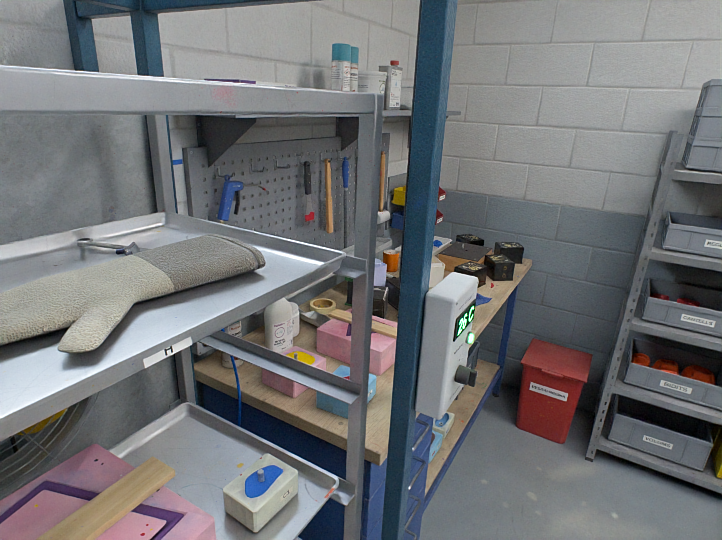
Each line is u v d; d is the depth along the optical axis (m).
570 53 2.261
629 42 2.131
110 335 0.448
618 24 2.131
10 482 0.818
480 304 1.926
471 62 2.509
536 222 2.572
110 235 0.742
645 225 2.284
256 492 0.727
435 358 0.717
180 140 1.236
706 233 1.862
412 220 0.653
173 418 0.945
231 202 1.343
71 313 0.444
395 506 0.836
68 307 0.448
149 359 0.393
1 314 0.443
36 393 0.358
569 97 2.317
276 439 1.314
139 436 0.882
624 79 2.179
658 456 2.221
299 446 1.269
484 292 2.059
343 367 1.324
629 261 2.388
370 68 1.976
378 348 1.382
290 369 0.778
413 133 0.615
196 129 1.273
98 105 0.283
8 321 0.426
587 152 2.345
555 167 2.445
